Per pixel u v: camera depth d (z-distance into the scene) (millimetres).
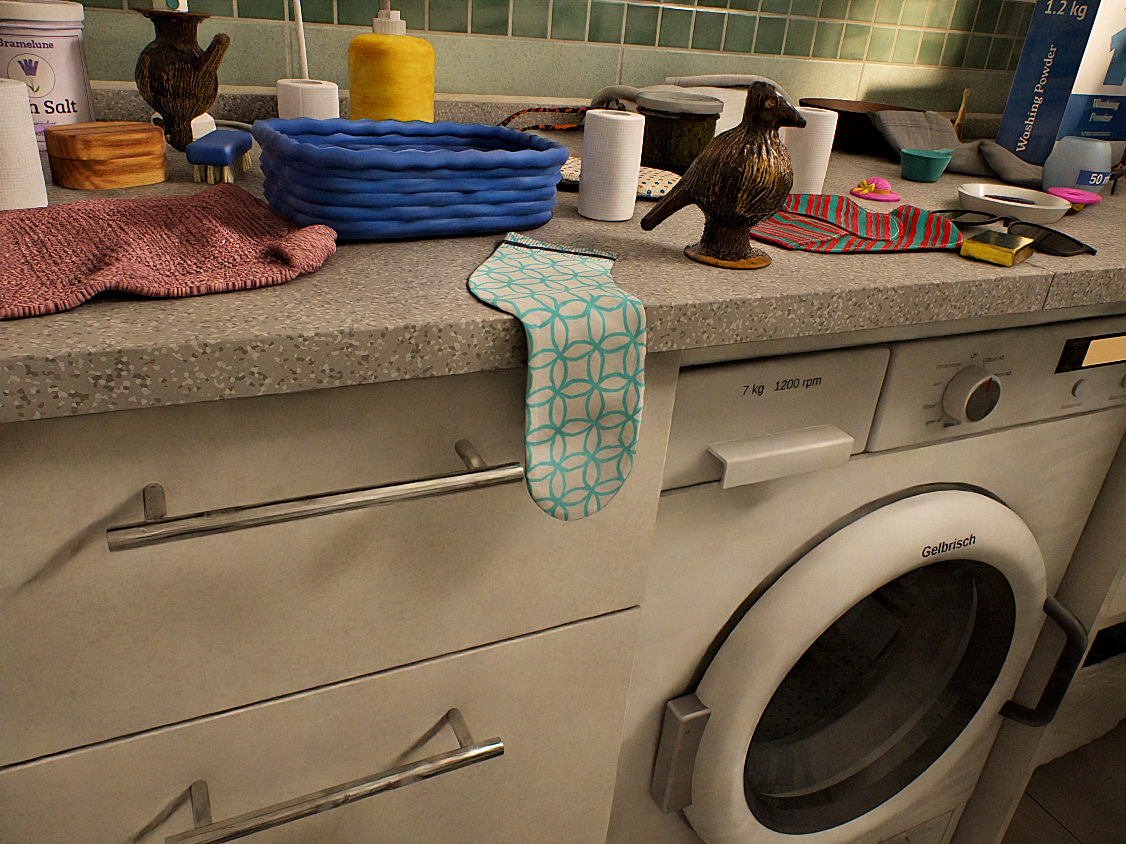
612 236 606
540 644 587
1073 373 798
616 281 510
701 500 658
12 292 396
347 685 528
